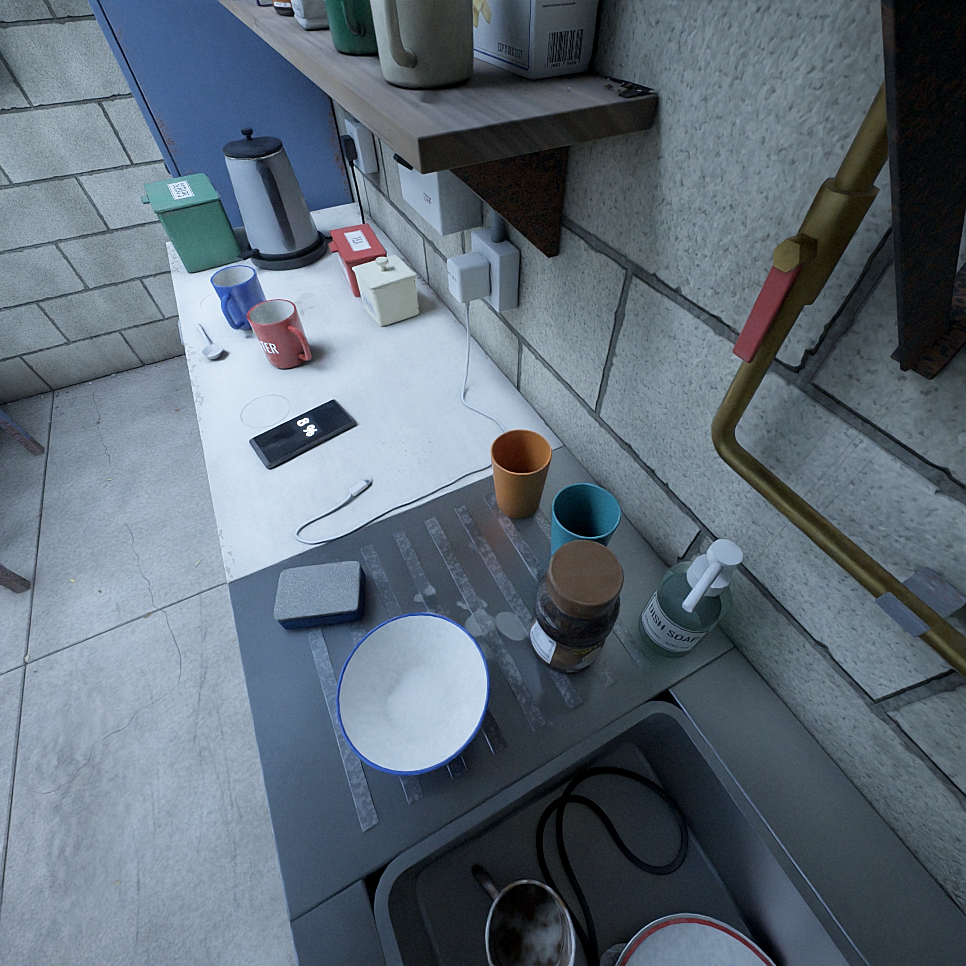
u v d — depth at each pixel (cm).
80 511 176.9
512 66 40.2
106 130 169.9
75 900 107.8
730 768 45.0
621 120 35.7
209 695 135.2
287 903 39.5
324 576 54.9
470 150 32.2
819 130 27.5
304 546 61.2
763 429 38.7
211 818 117.0
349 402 78.5
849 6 24.3
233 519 64.1
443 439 72.8
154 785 121.6
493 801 43.8
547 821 56.3
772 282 27.4
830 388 32.5
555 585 39.1
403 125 31.9
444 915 51.2
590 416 62.4
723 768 45.1
